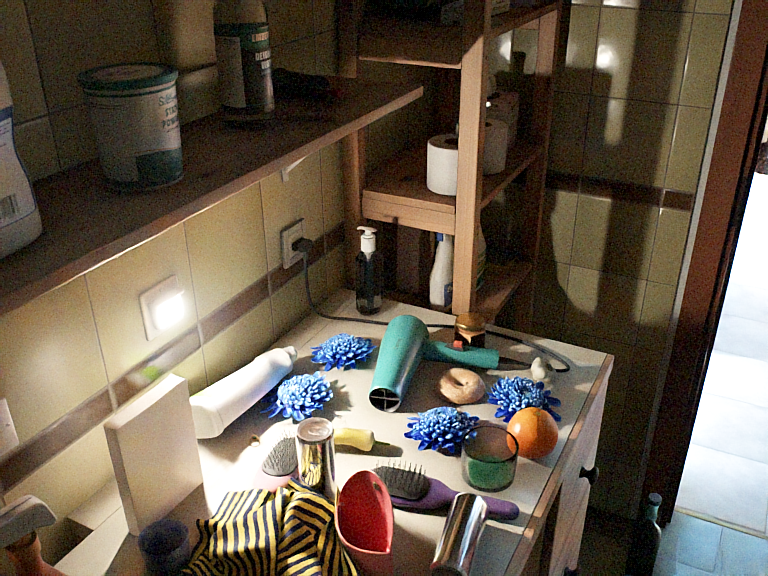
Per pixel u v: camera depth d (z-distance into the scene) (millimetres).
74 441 1048
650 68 1669
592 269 1948
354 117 1124
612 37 1679
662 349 1950
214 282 1255
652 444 2080
